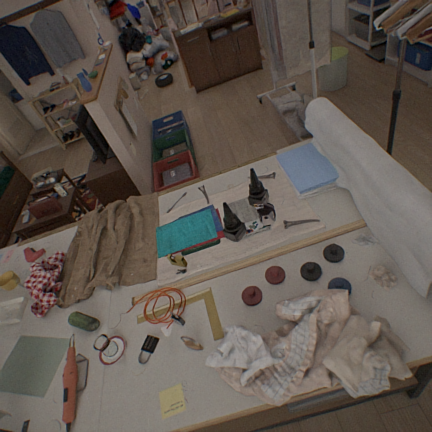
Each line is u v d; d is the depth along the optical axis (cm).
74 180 389.8
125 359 103.0
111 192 278.5
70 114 458.3
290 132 321.2
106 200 283.6
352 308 84.9
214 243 126.4
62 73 398.2
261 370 83.9
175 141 348.3
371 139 104.1
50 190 314.1
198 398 88.0
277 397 78.1
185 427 83.9
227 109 397.9
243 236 123.4
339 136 111.5
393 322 86.4
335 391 125.4
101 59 275.4
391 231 91.3
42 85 424.9
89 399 97.2
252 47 427.2
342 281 94.3
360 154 101.1
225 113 392.0
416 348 80.5
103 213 159.4
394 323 86.1
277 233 120.5
